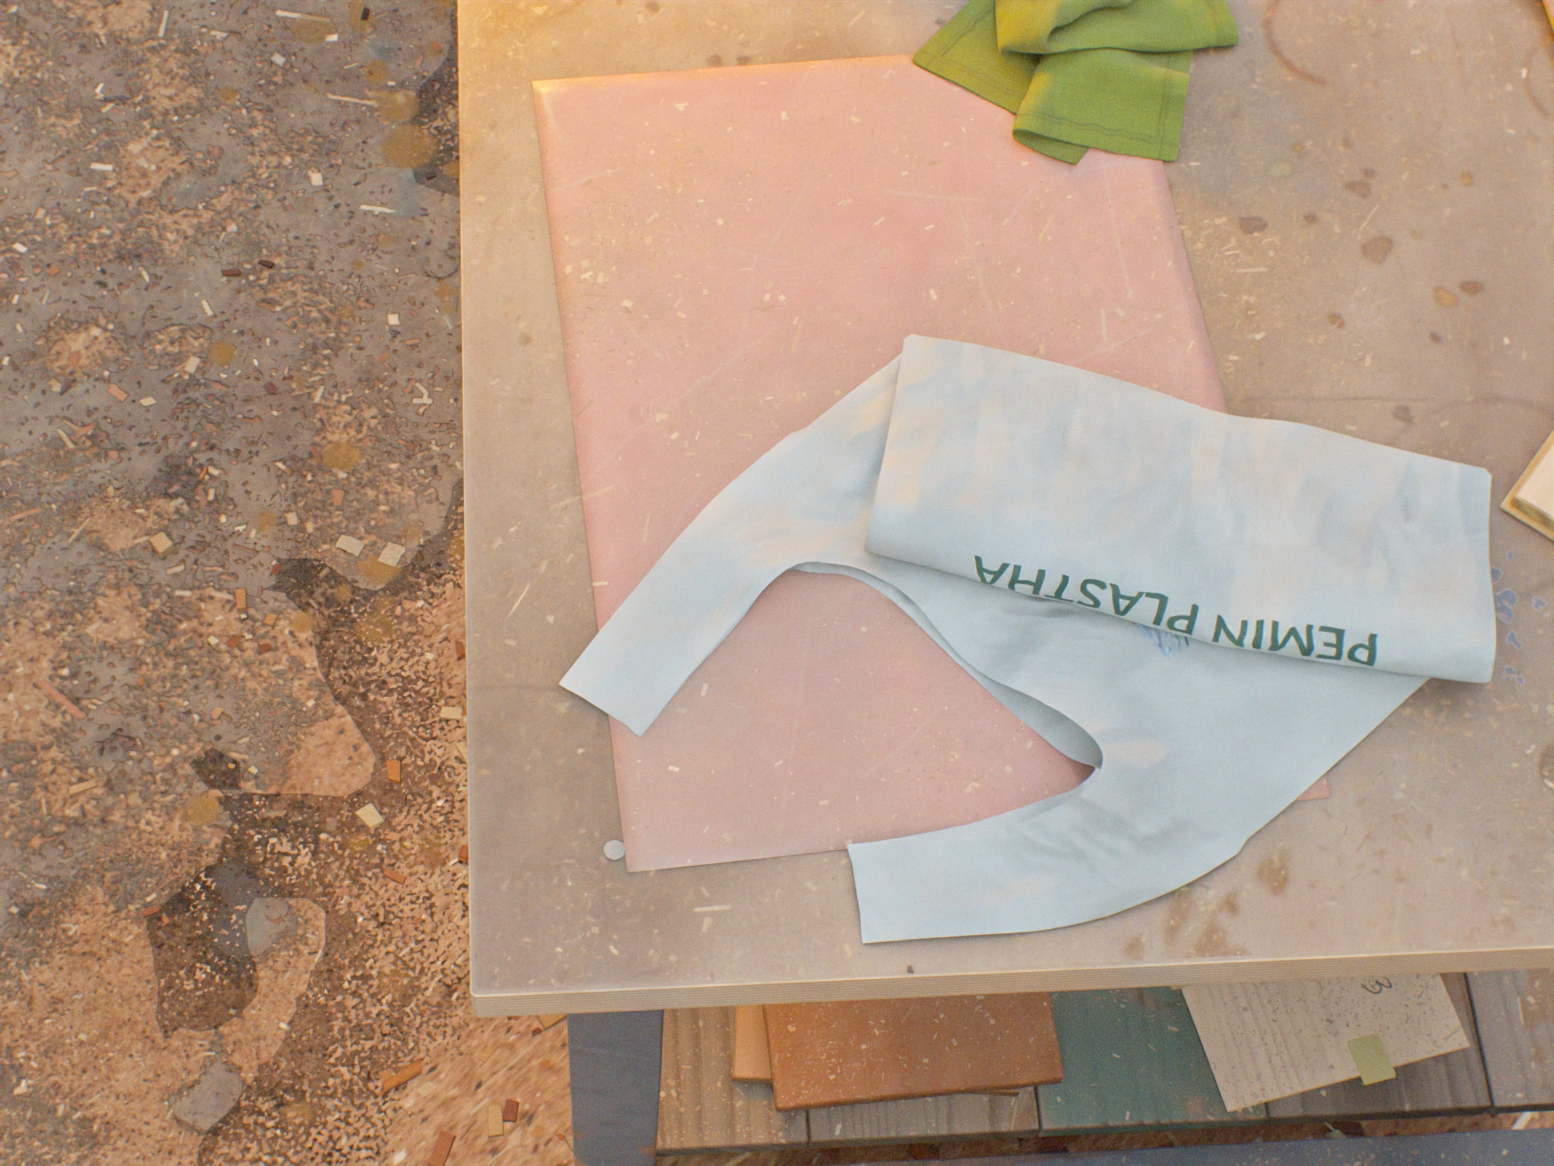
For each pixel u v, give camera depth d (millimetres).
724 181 1204
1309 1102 1583
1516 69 1266
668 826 1043
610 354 1153
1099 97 1225
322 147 2196
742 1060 1563
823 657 1085
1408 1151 1590
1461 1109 1590
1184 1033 1600
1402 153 1236
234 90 2220
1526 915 1046
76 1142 1768
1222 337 1178
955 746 1068
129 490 2021
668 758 1058
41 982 1822
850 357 1160
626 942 1018
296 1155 1773
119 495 2019
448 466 2048
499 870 1030
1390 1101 1586
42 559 1987
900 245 1192
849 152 1217
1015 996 1581
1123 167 1222
